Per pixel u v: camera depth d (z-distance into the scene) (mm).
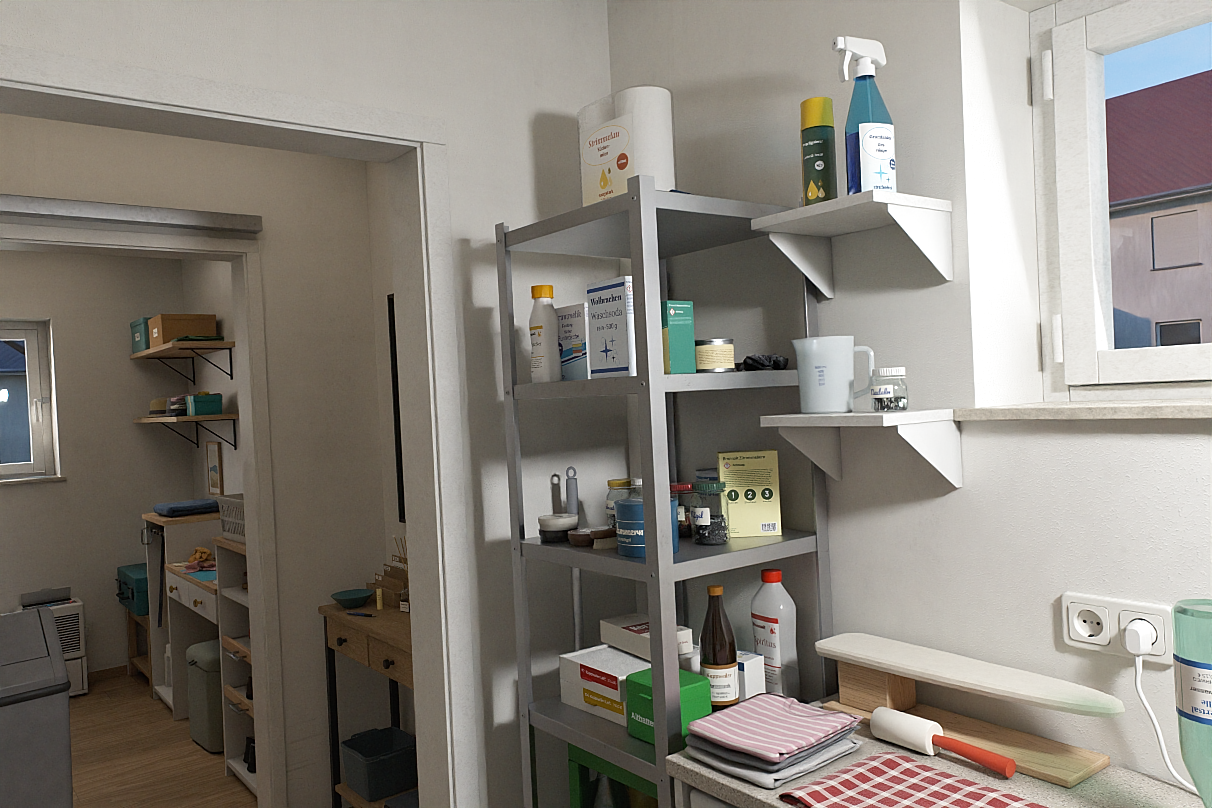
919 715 1520
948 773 1318
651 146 1748
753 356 1708
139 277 5387
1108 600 1329
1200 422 1234
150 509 5394
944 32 1501
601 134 1813
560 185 2095
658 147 1753
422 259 1883
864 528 1668
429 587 1926
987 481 1475
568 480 1997
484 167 1974
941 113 1511
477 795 1915
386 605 3072
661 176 1755
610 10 2181
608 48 2190
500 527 1978
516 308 2015
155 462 5415
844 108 1662
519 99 2033
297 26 1735
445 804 1909
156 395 5426
